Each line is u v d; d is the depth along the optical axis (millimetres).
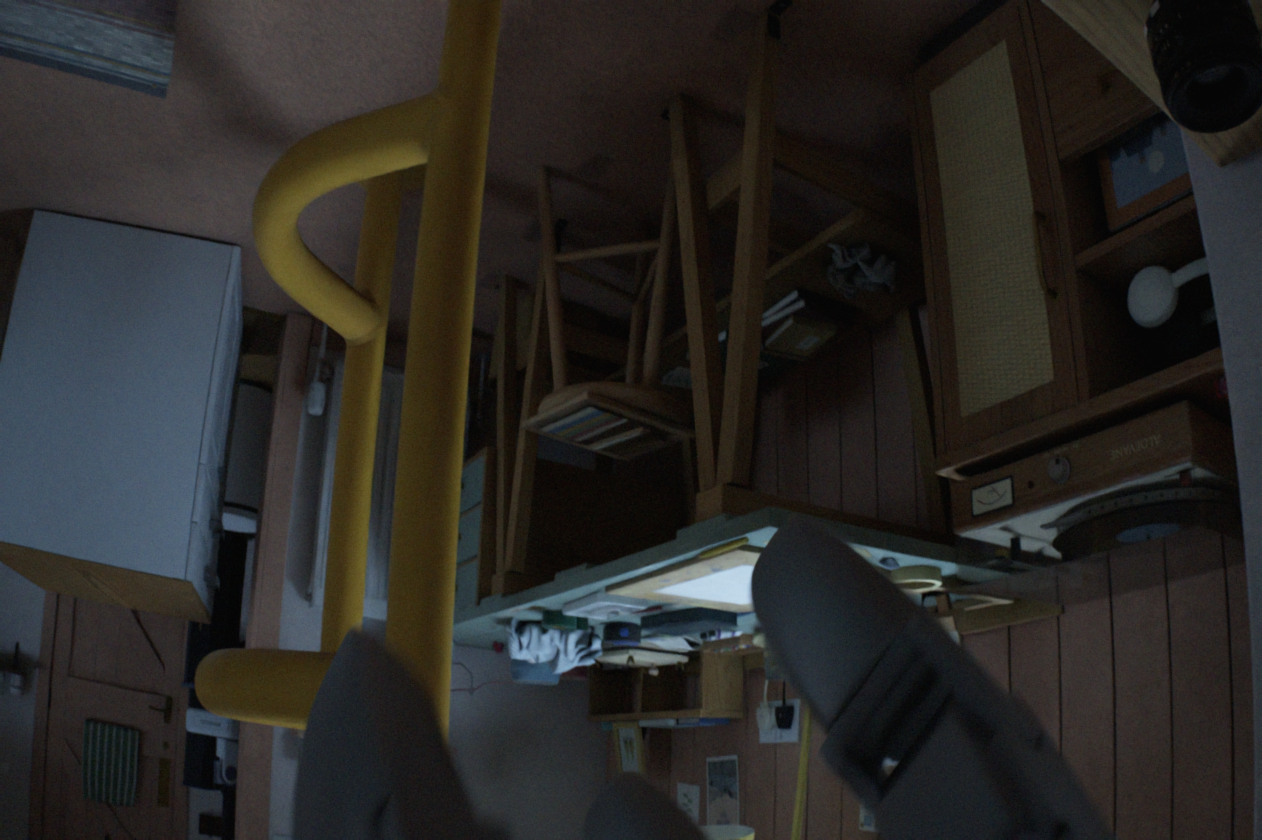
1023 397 1248
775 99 1525
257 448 3204
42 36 1526
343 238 2308
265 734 2401
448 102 1190
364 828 84
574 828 2841
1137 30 406
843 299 1909
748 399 1448
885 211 1657
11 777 4061
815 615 154
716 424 1504
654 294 1861
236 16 1552
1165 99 375
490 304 2631
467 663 2782
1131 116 1122
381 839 83
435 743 98
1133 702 1404
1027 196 1283
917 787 130
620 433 1937
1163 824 1295
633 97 1786
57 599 4429
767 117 1513
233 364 2630
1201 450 1015
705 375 1532
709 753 2476
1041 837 113
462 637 2444
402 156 1236
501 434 2303
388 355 2847
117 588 2230
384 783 86
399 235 2293
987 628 1706
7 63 1588
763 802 2241
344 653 109
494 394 3025
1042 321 1232
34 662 4281
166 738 4609
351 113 1839
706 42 1630
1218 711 1248
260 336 2873
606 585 1646
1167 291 1126
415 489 1056
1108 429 1121
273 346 2943
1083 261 1183
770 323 1942
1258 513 460
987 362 1317
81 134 1847
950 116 1450
